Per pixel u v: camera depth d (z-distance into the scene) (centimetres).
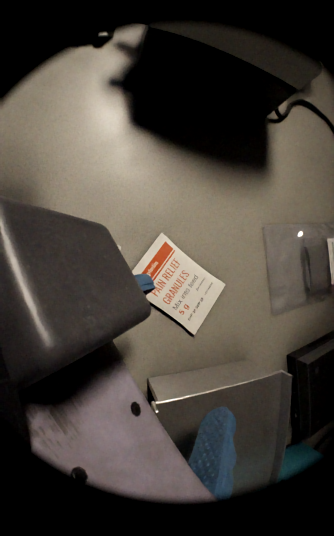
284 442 20.3
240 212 27.3
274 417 21.2
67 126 20.3
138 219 22.6
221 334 25.6
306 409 26.5
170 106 24.5
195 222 25.0
